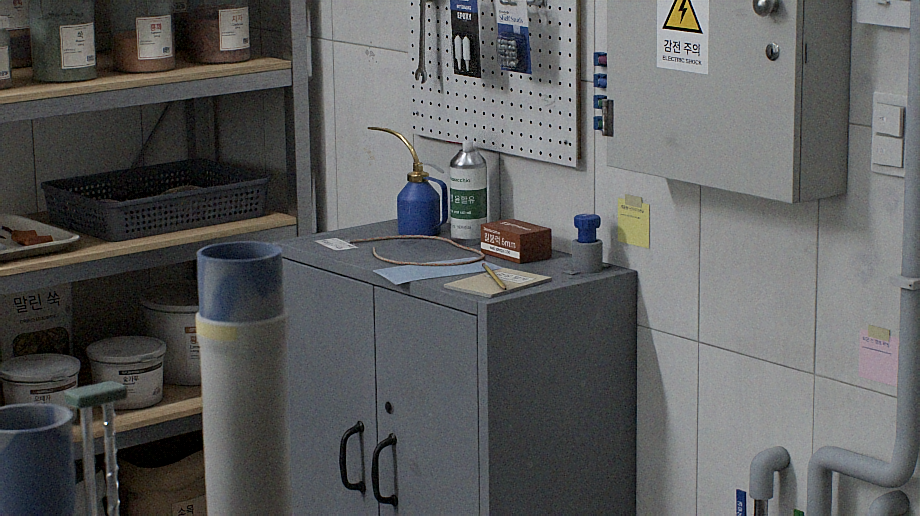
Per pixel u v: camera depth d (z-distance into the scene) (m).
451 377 3.485
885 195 3.142
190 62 4.148
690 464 3.560
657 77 3.303
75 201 4.093
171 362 4.279
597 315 3.543
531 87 3.690
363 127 4.129
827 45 3.114
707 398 3.503
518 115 3.728
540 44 3.654
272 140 4.383
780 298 3.340
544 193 3.741
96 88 3.886
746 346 3.414
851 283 3.221
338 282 3.694
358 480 3.742
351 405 3.722
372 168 4.127
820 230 3.253
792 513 3.393
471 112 3.828
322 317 3.749
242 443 1.917
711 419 3.504
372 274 3.612
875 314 3.194
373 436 3.685
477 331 3.416
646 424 3.629
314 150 4.271
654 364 3.590
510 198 3.817
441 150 3.950
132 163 4.426
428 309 3.504
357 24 4.091
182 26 4.313
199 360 4.270
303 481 3.881
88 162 4.360
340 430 3.761
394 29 4.004
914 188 3.038
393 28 4.005
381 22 4.031
